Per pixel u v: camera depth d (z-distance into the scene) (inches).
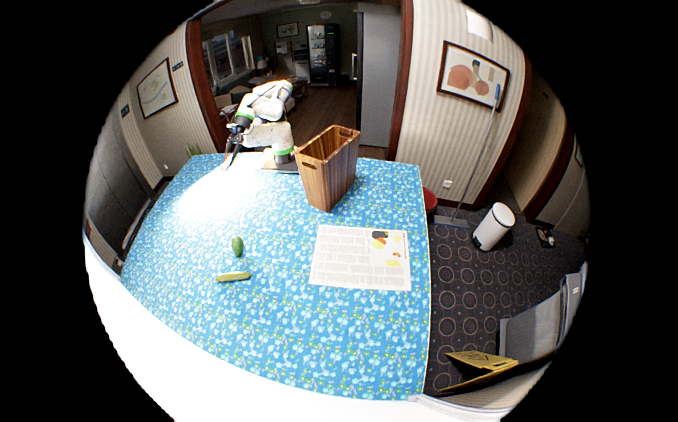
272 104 34.35
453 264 61.55
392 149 61.67
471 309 51.55
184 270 32.40
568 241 60.53
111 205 54.18
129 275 30.10
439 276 59.40
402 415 13.17
